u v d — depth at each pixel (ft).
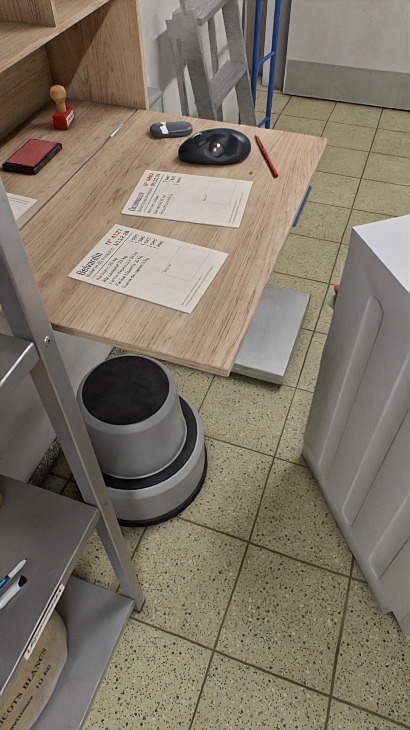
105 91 3.900
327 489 5.144
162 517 5.079
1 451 4.627
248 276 2.646
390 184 9.072
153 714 4.130
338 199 8.794
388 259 3.260
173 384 4.621
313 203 8.727
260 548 4.972
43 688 3.580
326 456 4.979
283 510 5.217
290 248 7.950
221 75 6.193
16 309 1.819
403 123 10.526
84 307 2.513
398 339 3.286
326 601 4.657
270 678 4.279
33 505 3.011
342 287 3.823
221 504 5.267
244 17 7.826
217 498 5.310
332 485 4.989
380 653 4.387
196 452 4.972
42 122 3.775
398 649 4.404
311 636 4.476
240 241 2.835
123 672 4.320
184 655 4.395
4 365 1.850
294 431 5.819
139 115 3.829
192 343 2.351
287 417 5.942
